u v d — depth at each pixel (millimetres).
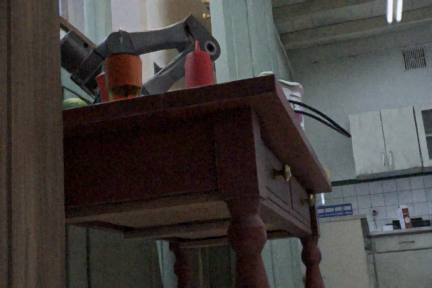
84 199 943
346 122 6378
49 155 806
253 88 836
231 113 885
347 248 3942
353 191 6216
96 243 1513
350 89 6437
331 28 6096
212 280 2506
